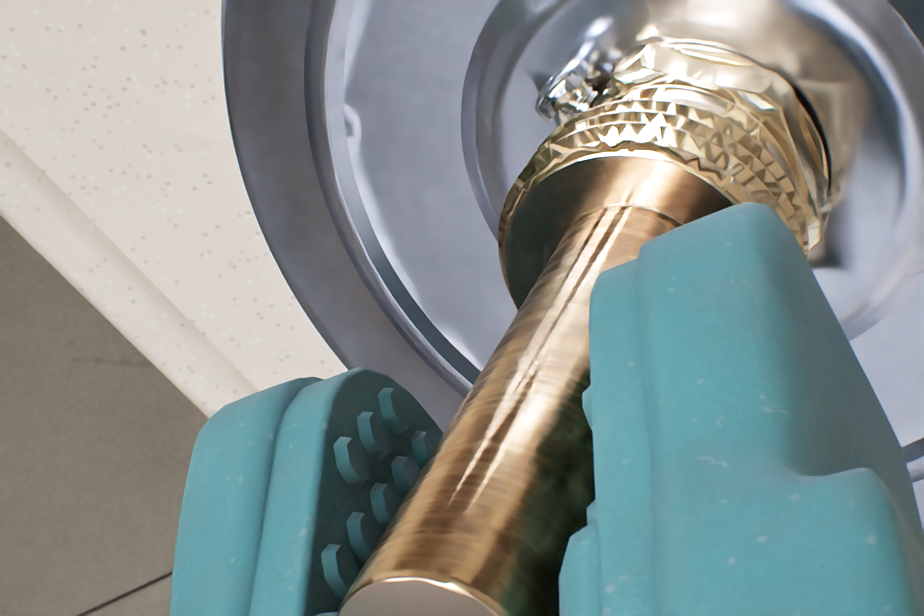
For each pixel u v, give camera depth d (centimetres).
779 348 9.3
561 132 12.5
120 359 155.9
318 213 15.4
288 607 9.6
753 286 9.6
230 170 32.8
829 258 13.7
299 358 36.0
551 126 13.9
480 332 15.4
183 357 35.4
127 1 30.4
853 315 13.9
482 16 13.9
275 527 10.1
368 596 9.2
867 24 12.8
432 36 14.2
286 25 14.6
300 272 15.8
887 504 8.1
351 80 14.6
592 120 12.3
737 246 9.9
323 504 10.2
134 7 30.4
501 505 9.5
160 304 34.7
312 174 15.2
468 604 9.0
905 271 13.7
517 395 10.3
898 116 13.0
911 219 13.4
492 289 15.2
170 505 168.5
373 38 14.3
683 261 9.9
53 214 33.0
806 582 7.9
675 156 11.9
